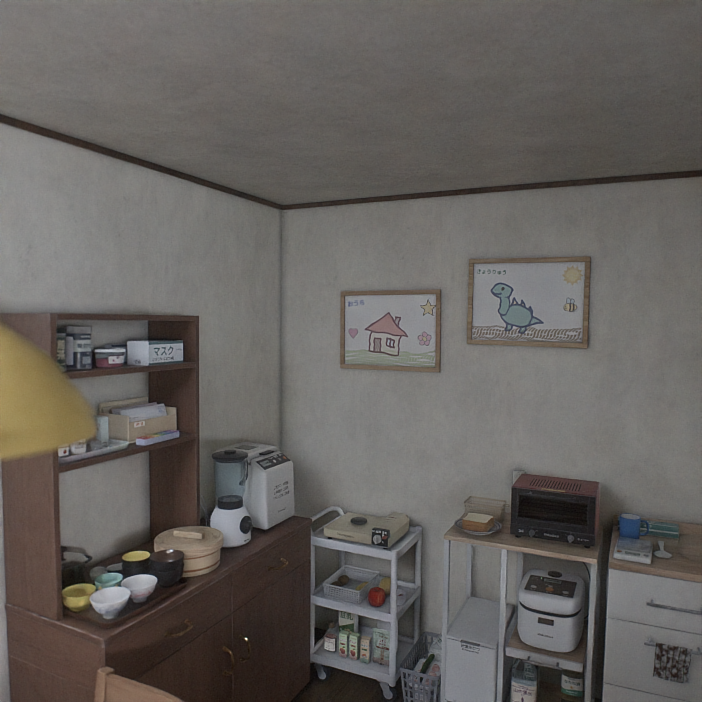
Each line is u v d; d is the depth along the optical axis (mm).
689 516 2464
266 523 2548
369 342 3078
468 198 2835
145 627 1818
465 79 1546
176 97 1687
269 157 2315
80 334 1897
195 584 2038
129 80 1563
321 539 2820
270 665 2465
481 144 2116
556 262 2663
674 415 2479
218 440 2845
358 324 3102
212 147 2182
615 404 2580
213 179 2681
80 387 2125
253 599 2344
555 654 2313
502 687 2390
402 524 2877
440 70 1493
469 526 2479
